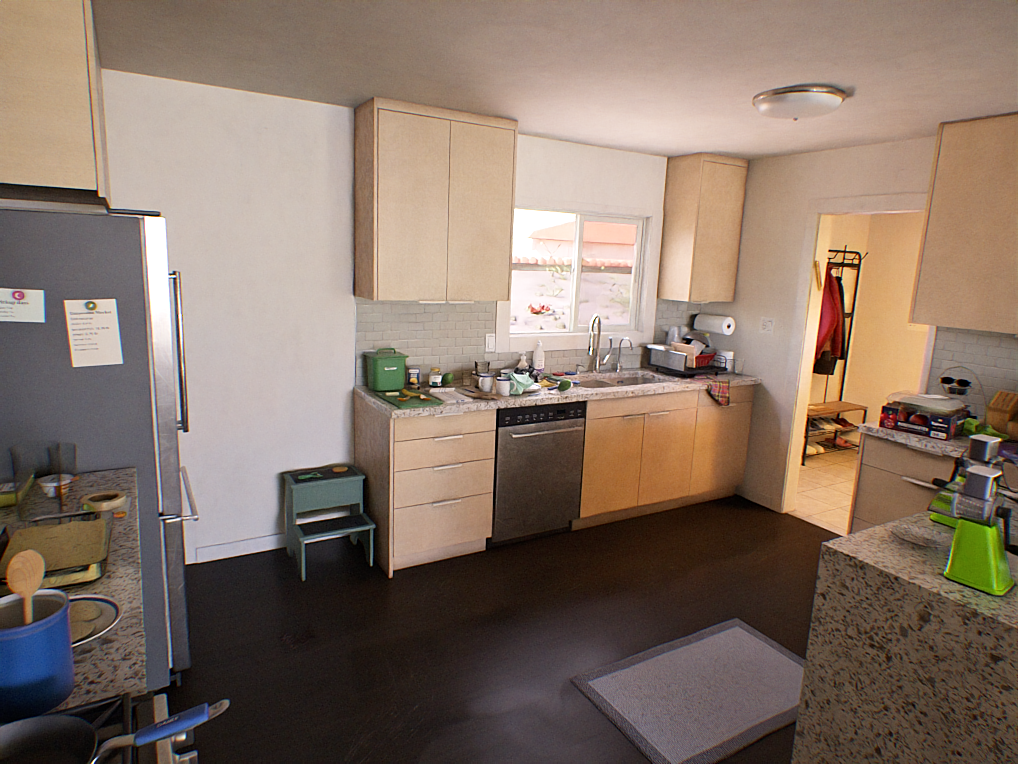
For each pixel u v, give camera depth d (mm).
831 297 5402
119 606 1346
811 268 4182
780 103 2742
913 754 1665
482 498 3585
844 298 5976
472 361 4078
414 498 3366
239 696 2440
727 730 2364
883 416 3257
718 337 4900
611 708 2455
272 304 3409
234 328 3335
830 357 5762
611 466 4038
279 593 3178
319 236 3468
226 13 2115
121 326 2142
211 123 3113
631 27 2084
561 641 2879
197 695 2435
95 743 899
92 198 2459
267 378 3465
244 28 2253
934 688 1610
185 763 1030
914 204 3614
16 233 1958
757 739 2326
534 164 4056
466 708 2427
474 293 3639
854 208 3912
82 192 2165
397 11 2033
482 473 3555
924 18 1909
